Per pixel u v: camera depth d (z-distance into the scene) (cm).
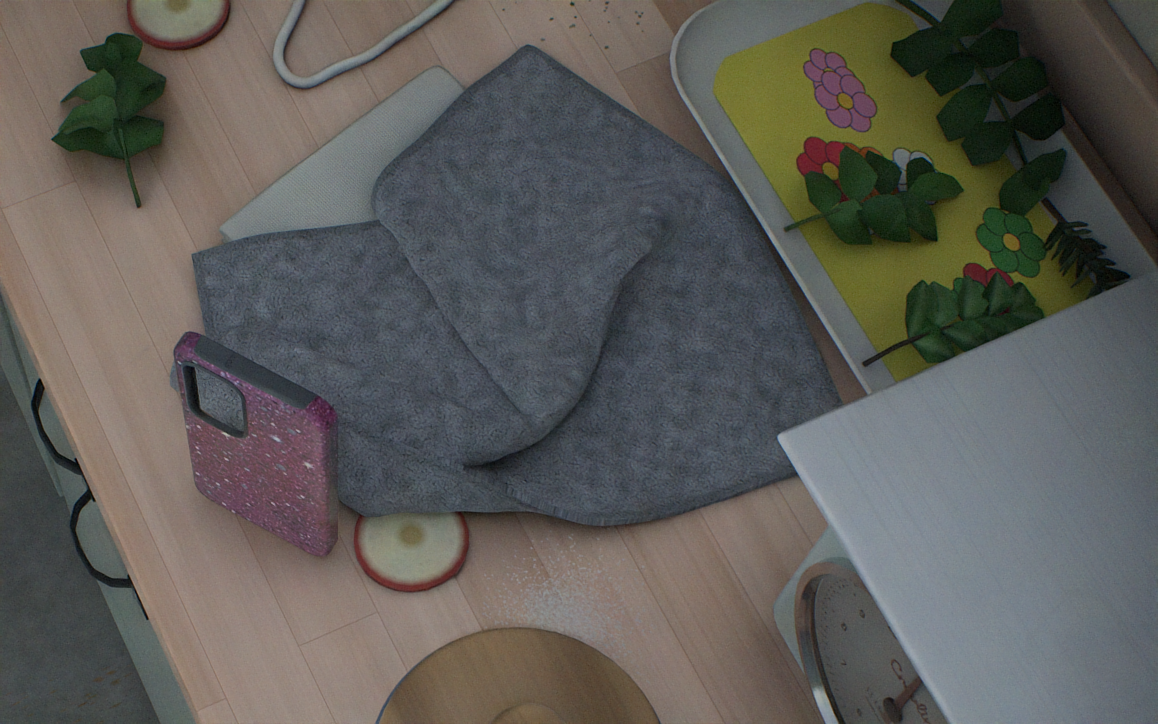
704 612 93.6
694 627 93.3
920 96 104.7
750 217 101.5
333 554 94.3
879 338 99.1
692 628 93.2
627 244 97.0
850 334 98.9
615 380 97.6
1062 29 102.3
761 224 99.6
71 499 158.5
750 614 93.6
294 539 93.4
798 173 102.7
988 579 73.7
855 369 96.5
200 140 103.1
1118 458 75.7
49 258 100.2
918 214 100.4
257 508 92.4
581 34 106.2
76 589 187.7
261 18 106.2
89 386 97.5
